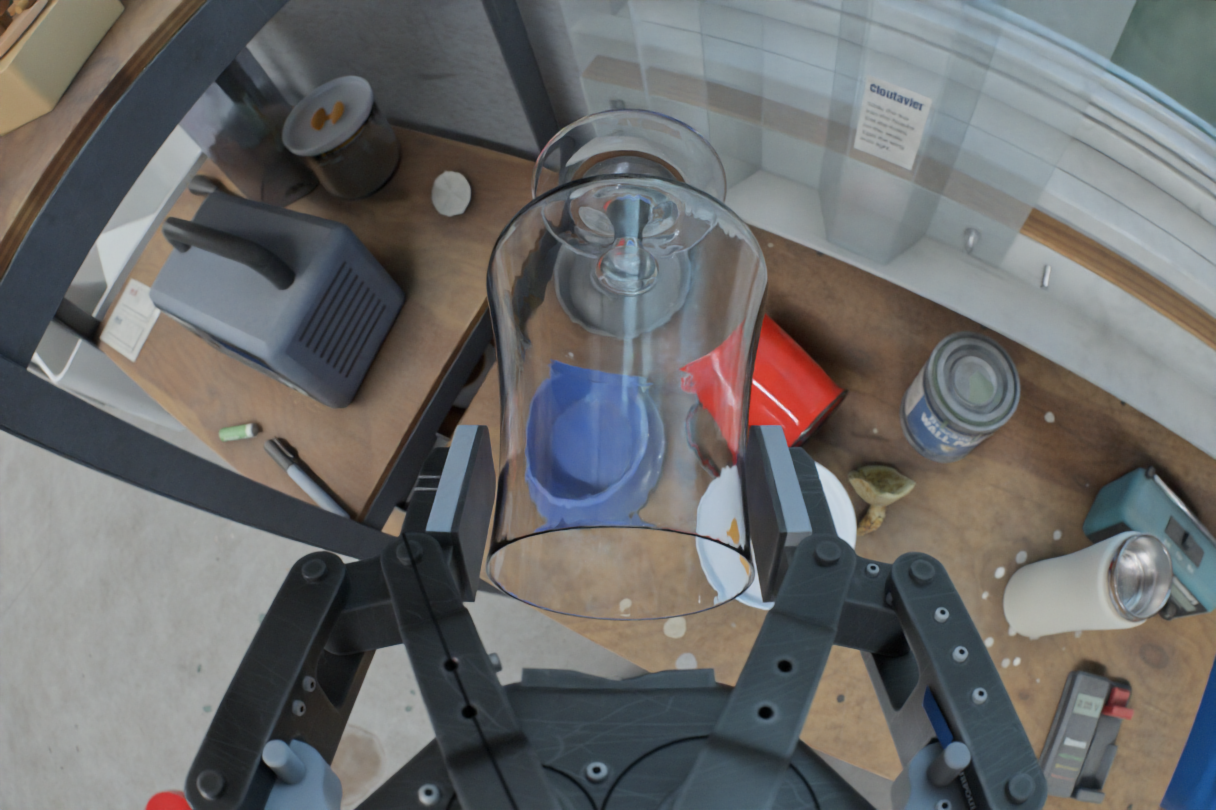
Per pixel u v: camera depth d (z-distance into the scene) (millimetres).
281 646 102
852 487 575
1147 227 363
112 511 1689
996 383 486
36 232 221
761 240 671
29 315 234
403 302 658
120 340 747
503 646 1383
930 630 102
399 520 980
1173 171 346
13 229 207
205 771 78
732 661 545
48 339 949
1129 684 453
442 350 644
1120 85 326
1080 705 440
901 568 114
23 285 225
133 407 936
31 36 197
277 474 633
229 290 533
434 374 637
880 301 627
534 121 582
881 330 618
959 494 554
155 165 1213
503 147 813
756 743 83
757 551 146
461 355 660
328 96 660
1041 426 557
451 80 713
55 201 225
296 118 657
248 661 98
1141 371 434
